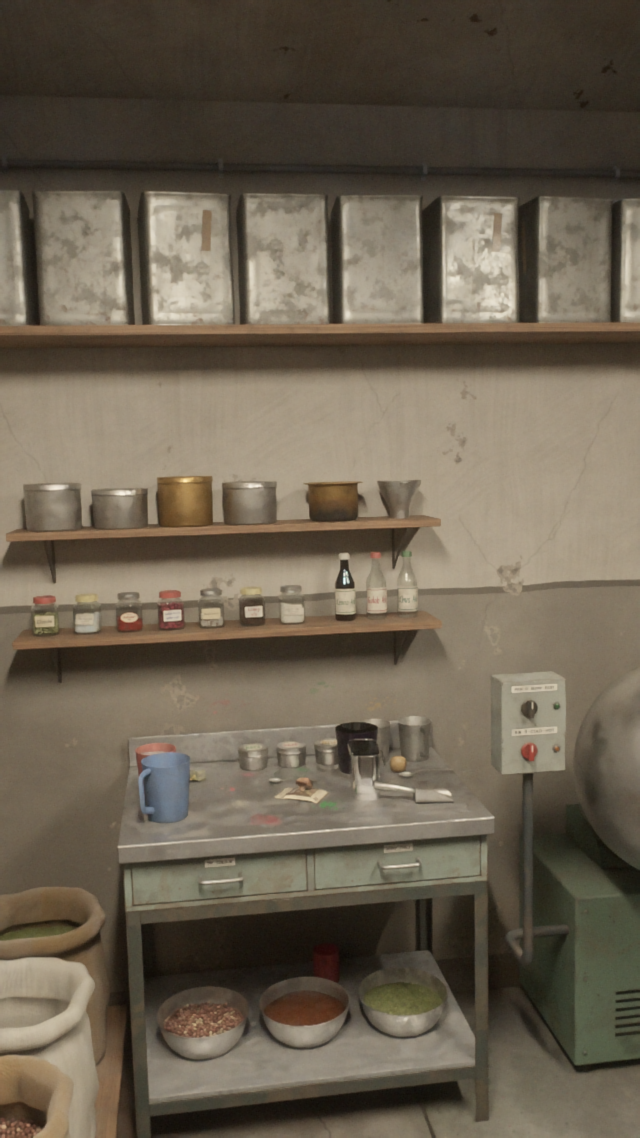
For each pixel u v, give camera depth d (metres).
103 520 2.736
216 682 3.005
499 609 3.109
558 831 3.225
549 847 3.060
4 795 2.951
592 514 3.117
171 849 2.375
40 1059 2.072
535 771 2.478
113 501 2.720
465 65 2.745
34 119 2.747
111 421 2.872
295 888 2.464
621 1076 2.788
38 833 2.979
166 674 2.980
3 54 2.584
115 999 3.073
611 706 2.501
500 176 2.953
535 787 3.196
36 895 2.889
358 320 2.684
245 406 2.922
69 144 2.768
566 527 3.110
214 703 3.012
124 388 2.866
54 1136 1.857
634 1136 2.544
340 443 2.976
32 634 2.820
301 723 3.059
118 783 2.997
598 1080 2.773
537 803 3.203
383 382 2.974
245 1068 2.586
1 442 2.834
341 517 2.824
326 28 2.557
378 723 3.002
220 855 2.395
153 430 2.892
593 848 2.947
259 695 3.029
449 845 2.510
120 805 3.006
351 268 2.669
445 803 2.592
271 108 2.835
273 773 2.872
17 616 2.896
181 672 2.986
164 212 2.572
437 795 2.580
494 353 3.013
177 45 2.592
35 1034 2.186
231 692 3.015
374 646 3.064
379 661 3.072
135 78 2.705
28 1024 2.515
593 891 2.748
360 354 2.954
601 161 2.992
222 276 2.624
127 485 2.899
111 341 2.696
